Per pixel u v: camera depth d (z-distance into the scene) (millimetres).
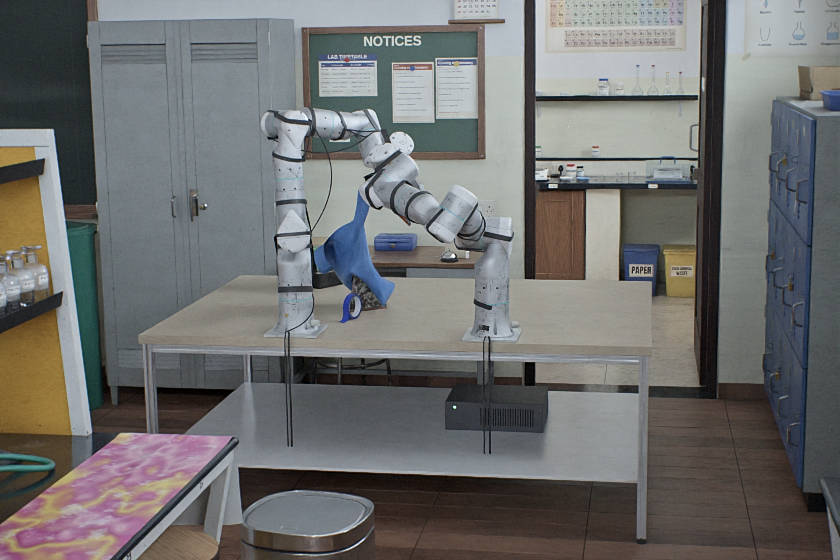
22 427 3487
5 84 7077
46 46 7004
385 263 6376
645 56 9675
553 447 5240
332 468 5029
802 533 4931
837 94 5119
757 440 6067
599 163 9774
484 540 4908
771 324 6306
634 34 9660
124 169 6570
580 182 9360
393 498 5371
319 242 6706
